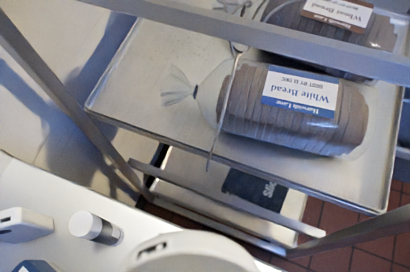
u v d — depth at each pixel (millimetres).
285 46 244
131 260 140
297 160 544
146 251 140
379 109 576
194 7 281
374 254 1229
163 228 456
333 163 537
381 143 547
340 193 514
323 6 545
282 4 550
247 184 1089
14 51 407
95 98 631
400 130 1312
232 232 1165
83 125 609
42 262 408
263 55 649
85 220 346
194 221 1334
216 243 145
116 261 441
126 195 1156
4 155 504
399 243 1240
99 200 482
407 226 407
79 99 697
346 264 1221
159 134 569
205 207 1164
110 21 715
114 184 1022
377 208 499
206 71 641
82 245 454
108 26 714
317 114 455
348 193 513
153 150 1284
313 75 484
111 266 439
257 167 544
